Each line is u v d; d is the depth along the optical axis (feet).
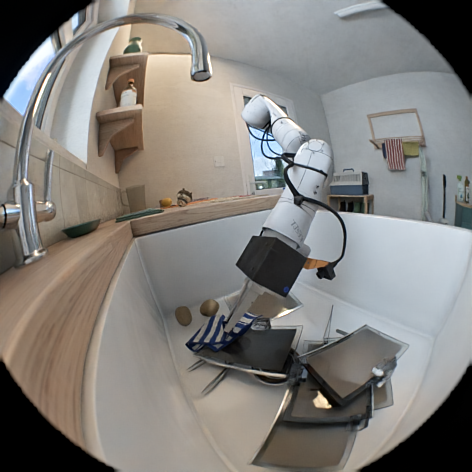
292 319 1.105
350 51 2.275
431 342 0.332
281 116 1.141
